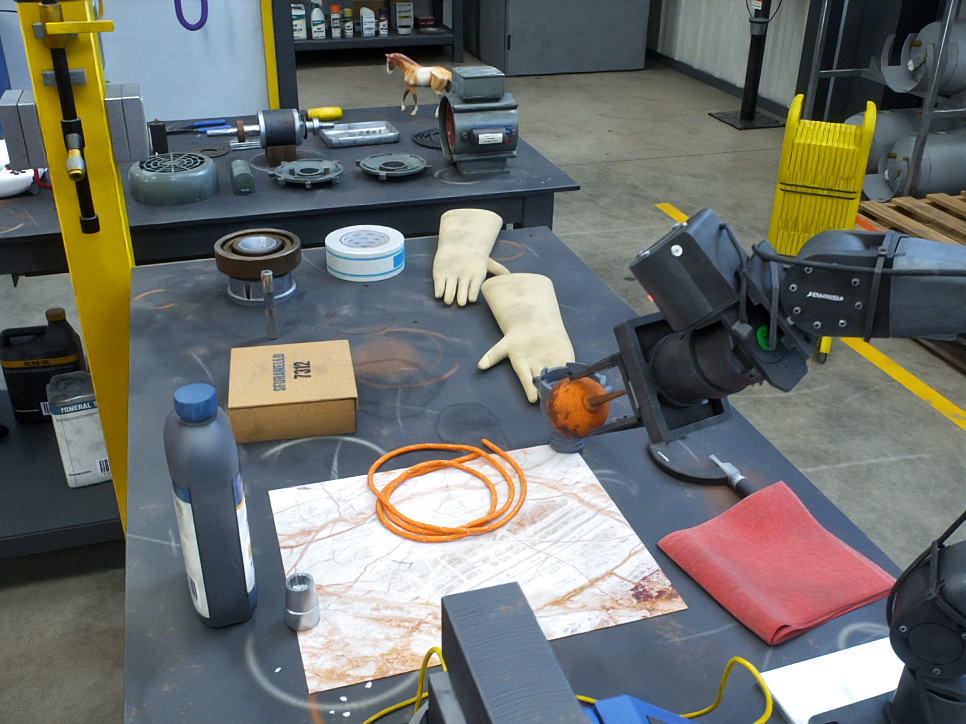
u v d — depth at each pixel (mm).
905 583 730
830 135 3052
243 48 4088
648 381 748
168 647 846
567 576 934
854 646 859
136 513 1012
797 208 3080
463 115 1987
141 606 890
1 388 2950
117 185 1556
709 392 711
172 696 797
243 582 851
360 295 1502
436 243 1700
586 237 4147
